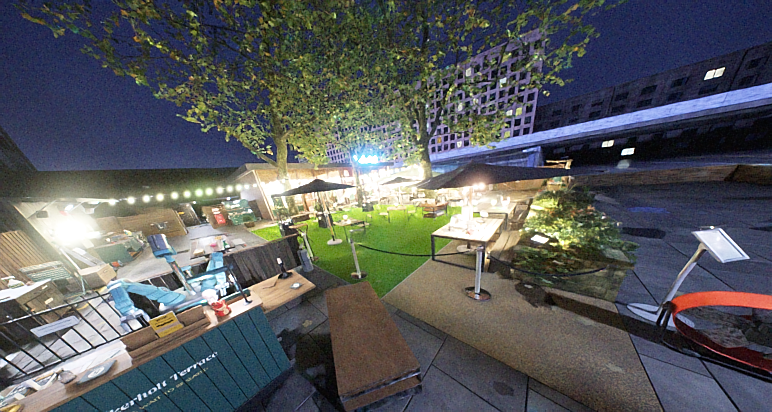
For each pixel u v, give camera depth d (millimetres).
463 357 1564
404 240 4709
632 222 4081
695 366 1306
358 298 2017
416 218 7006
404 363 1249
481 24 3943
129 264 5470
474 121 9364
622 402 1163
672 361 1353
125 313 1167
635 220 4178
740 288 1937
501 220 3544
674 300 1468
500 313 1986
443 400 1284
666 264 2479
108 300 2123
